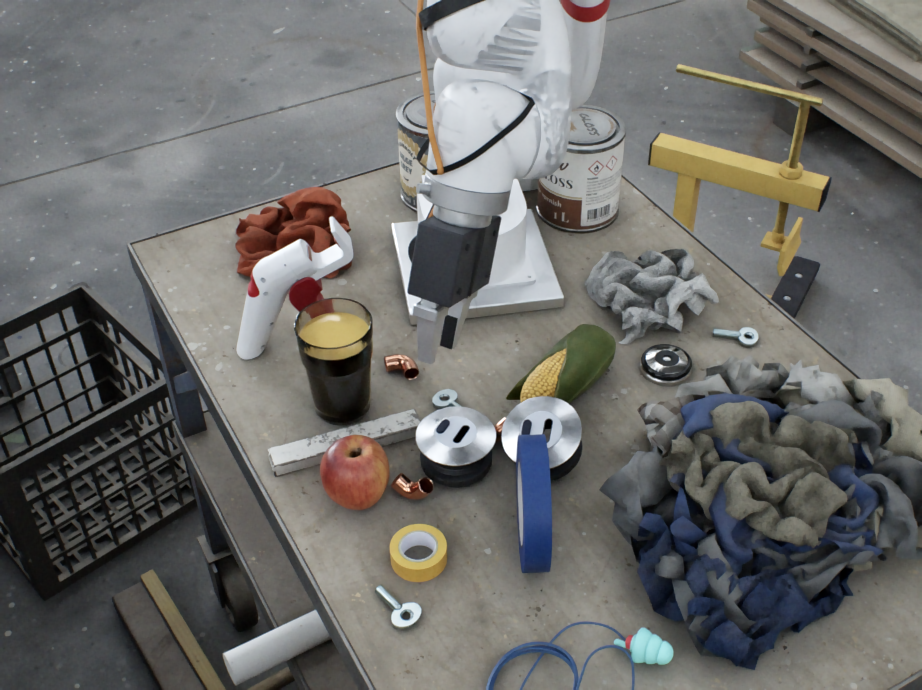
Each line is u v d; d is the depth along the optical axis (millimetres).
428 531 1082
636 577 1066
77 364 2175
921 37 2690
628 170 2937
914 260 2654
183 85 3269
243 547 1495
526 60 997
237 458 1213
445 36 966
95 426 1839
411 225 1451
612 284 1332
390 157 2985
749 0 3073
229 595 1817
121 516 1982
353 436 1112
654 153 2377
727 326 1331
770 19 3024
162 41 3469
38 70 3336
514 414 1146
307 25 3546
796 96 2172
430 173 993
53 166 2956
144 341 1979
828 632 1020
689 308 1356
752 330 1316
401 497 1139
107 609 1938
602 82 3277
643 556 1020
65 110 3166
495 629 1023
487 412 1227
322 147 3022
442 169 968
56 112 3158
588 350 1219
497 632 1021
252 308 1246
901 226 2753
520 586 1058
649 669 993
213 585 1876
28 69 3340
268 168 2947
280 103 3192
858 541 1016
